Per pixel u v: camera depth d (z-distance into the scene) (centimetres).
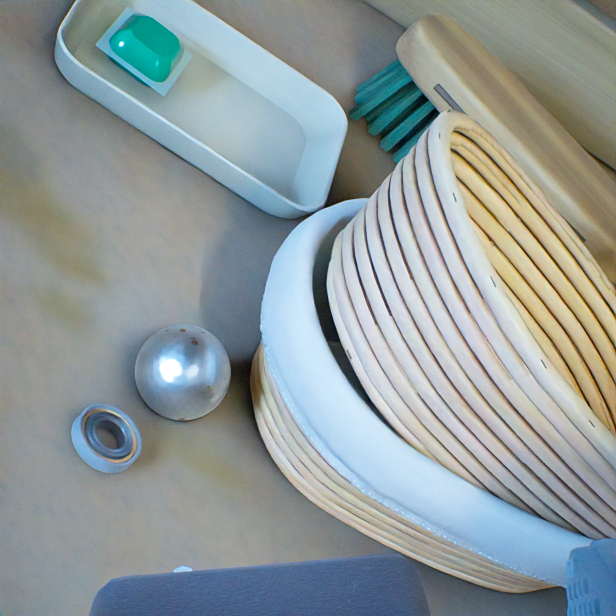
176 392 64.1
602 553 22.6
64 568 59.0
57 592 58.1
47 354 65.1
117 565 60.6
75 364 65.7
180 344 64.4
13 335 64.6
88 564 59.8
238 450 68.4
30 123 73.1
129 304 69.8
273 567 14.1
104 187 73.5
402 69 88.1
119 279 70.4
